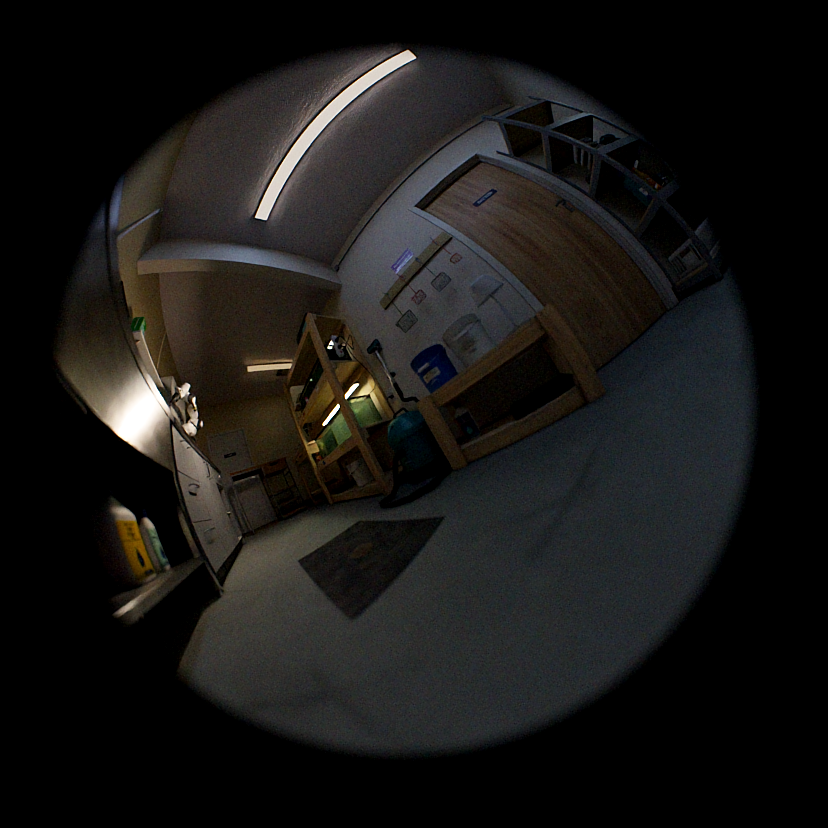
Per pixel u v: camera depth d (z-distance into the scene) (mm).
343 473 2269
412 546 400
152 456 204
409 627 141
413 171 909
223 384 2389
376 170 902
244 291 1449
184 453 520
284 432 3524
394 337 1458
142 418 182
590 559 94
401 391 1454
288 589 309
